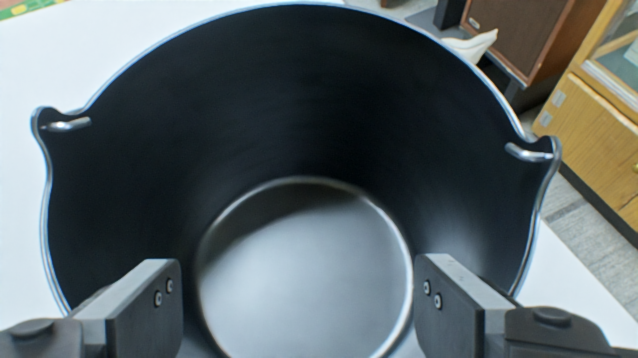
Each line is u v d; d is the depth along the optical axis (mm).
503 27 1458
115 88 362
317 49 424
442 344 88
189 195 478
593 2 1246
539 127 1467
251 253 510
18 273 512
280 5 392
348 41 411
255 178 542
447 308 84
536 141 292
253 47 419
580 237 1416
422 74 393
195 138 452
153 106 399
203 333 459
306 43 421
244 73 435
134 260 386
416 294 107
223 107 451
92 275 315
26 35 731
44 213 295
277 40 419
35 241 533
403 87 413
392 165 484
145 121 397
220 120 459
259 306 477
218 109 449
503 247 309
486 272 316
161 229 442
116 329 70
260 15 398
